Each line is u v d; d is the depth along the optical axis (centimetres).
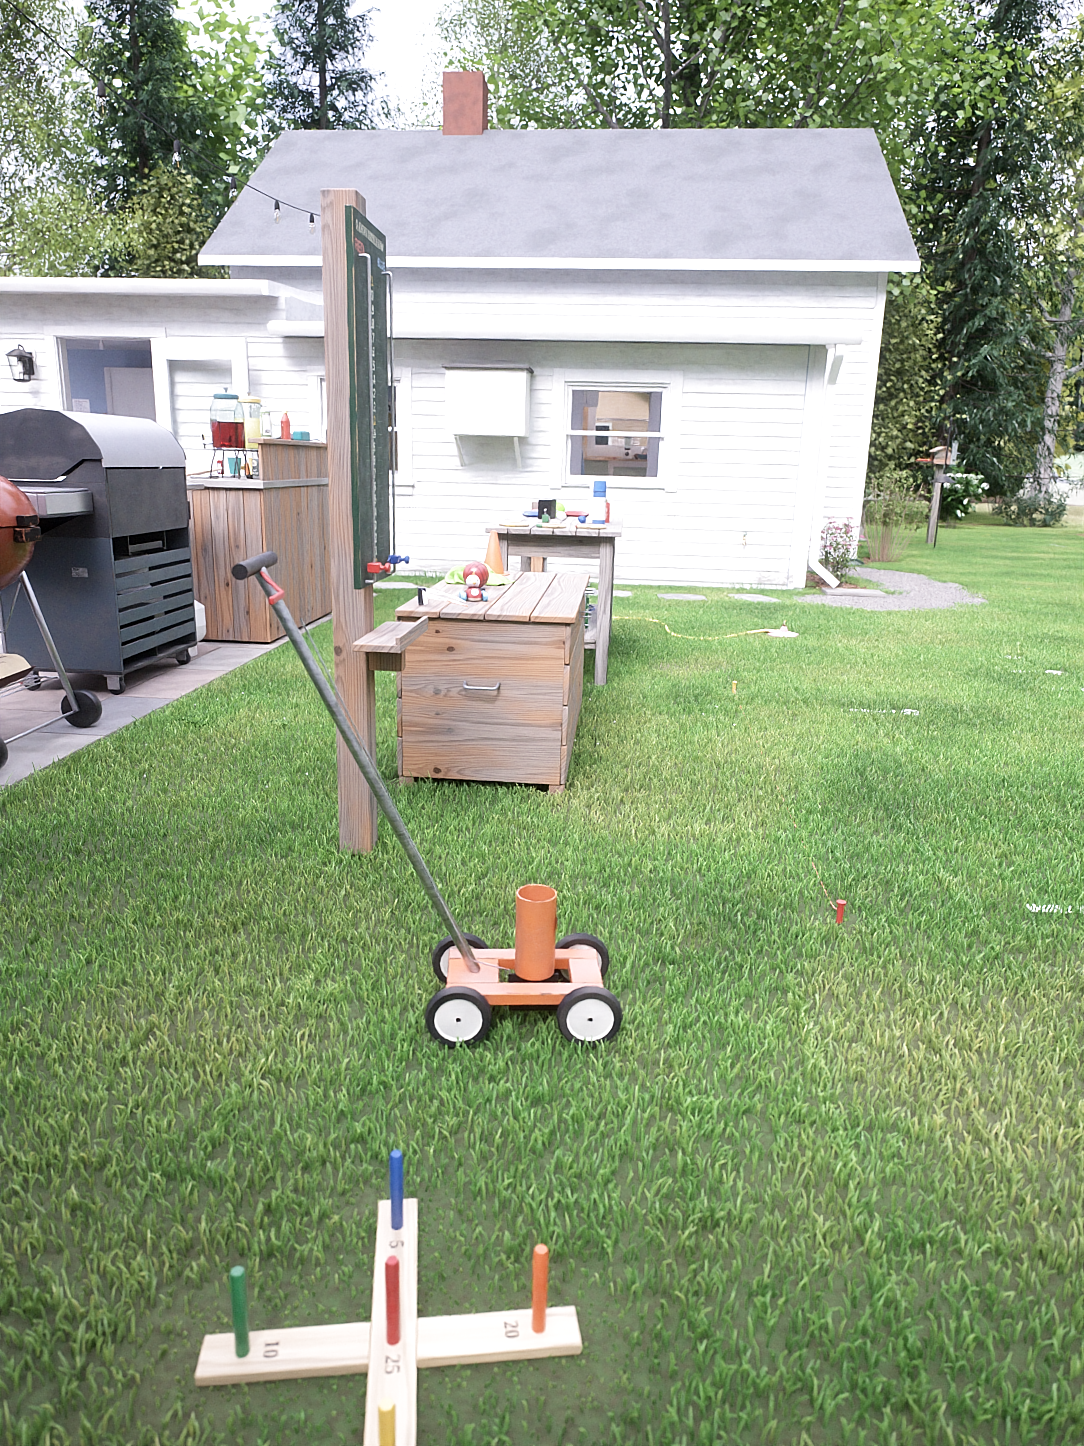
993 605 779.8
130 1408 107.2
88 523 402.2
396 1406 108.1
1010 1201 143.0
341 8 1912.8
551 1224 134.7
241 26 3150.5
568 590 354.0
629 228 1090.2
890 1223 136.3
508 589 354.5
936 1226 137.8
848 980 202.8
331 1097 159.9
